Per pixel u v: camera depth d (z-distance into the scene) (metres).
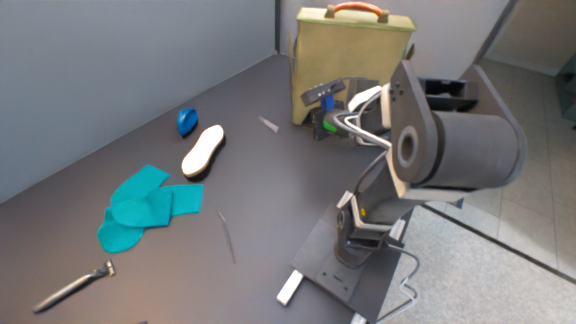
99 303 0.461
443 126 0.183
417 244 1.369
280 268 0.519
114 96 0.731
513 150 0.177
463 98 0.223
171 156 0.743
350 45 0.640
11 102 0.547
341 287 0.462
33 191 0.637
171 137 0.804
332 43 0.645
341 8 0.593
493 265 1.294
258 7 1.059
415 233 1.417
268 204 0.632
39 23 0.529
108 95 0.716
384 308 1.140
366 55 0.651
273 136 0.822
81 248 0.535
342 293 0.455
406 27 0.590
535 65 3.024
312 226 0.591
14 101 0.551
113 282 0.489
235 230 0.578
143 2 0.683
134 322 0.442
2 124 0.551
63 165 0.696
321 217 0.580
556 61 2.896
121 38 0.678
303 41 0.654
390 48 0.627
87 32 0.608
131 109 0.793
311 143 0.803
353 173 0.715
